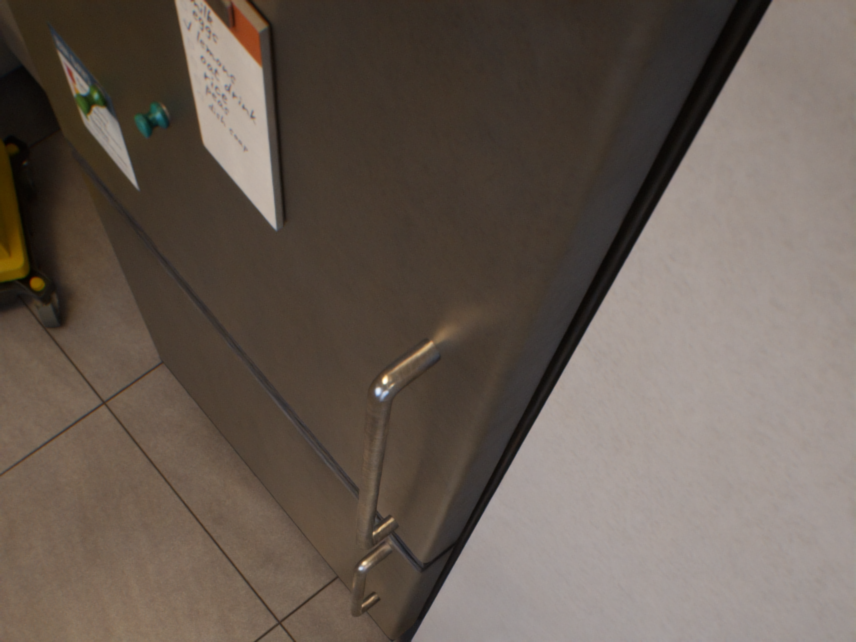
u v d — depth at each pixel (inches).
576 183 14.50
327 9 17.11
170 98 27.82
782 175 10.08
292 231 26.55
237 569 68.47
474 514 38.95
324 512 52.88
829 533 13.57
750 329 12.11
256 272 32.37
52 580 67.23
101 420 70.31
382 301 24.31
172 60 25.57
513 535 25.48
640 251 12.94
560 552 23.32
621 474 17.80
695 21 12.03
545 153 14.53
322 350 31.89
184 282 43.72
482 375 22.09
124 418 70.48
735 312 12.14
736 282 11.76
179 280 44.77
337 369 31.89
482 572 30.57
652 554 18.97
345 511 47.46
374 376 29.00
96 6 27.95
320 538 60.66
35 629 66.32
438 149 17.08
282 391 41.34
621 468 17.64
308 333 31.96
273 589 68.26
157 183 35.69
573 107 13.30
